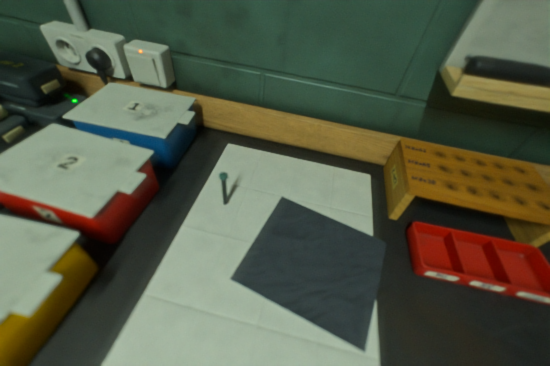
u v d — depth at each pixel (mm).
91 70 533
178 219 412
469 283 370
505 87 339
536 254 403
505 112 446
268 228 411
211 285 343
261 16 423
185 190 453
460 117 468
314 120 516
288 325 319
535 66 348
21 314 252
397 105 478
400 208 429
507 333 342
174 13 450
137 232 389
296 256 383
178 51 497
